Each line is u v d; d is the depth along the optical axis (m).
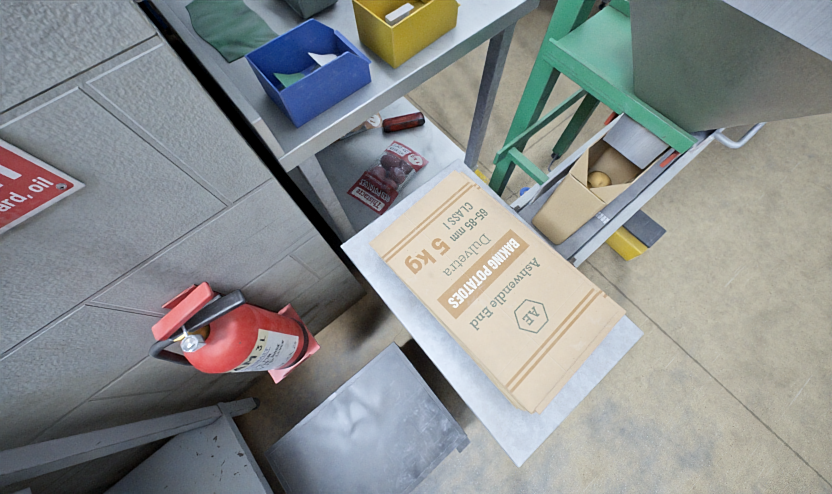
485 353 0.558
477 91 1.697
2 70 0.231
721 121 0.438
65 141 0.285
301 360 0.805
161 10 0.552
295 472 0.893
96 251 0.384
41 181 0.292
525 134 0.870
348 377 1.223
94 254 0.385
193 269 0.520
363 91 0.595
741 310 1.274
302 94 0.524
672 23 0.386
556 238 0.915
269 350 0.633
